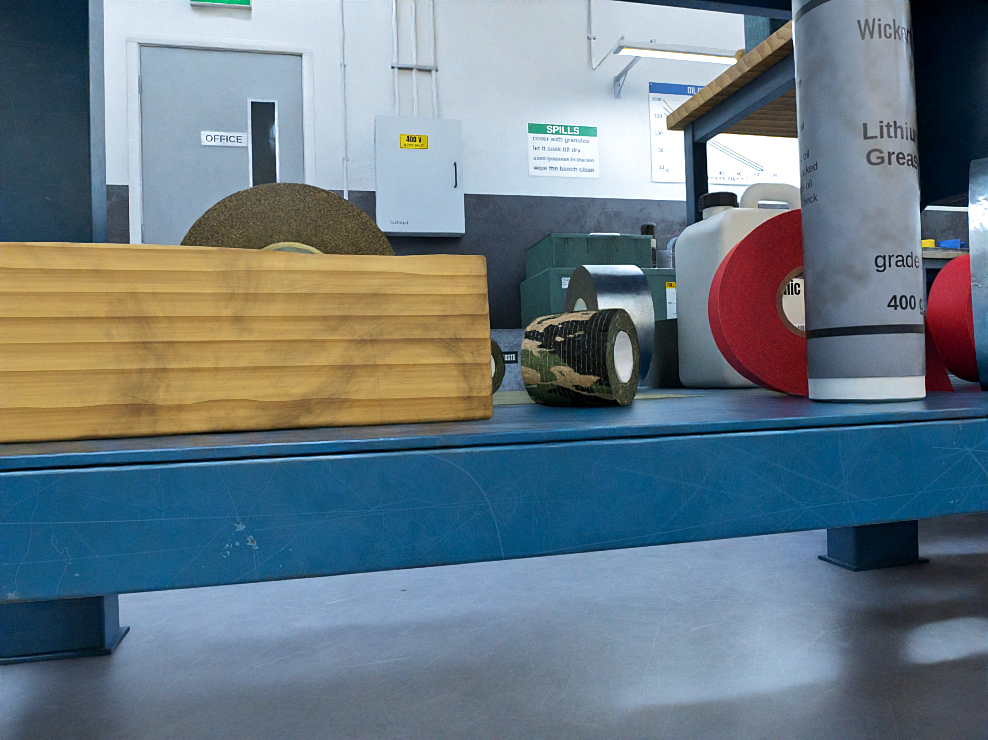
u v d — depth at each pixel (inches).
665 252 142.69
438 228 145.43
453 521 8.85
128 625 33.01
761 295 17.07
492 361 24.21
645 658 27.48
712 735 21.41
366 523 8.60
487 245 152.69
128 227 136.10
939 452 10.59
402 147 143.89
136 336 9.92
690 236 28.35
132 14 136.61
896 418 10.41
